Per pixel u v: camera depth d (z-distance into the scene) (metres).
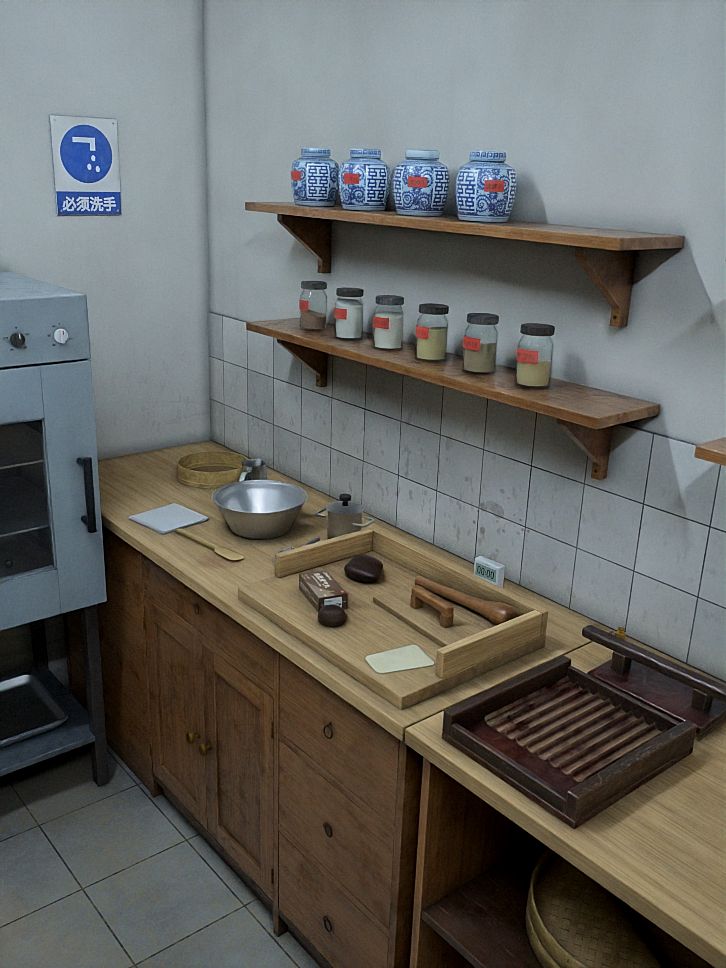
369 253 2.391
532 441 2.067
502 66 1.945
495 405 2.135
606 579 1.977
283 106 2.557
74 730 2.700
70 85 2.597
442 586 2.027
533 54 1.878
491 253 2.066
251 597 2.014
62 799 2.680
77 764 2.836
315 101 2.446
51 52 2.541
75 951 2.170
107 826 2.579
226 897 2.346
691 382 1.739
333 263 2.515
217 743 2.302
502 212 1.883
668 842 1.358
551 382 1.948
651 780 1.496
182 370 3.080
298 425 2.783
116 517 2.504
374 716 1.677
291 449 2.838
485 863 1.834
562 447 2.003
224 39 2.718
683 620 1.845
